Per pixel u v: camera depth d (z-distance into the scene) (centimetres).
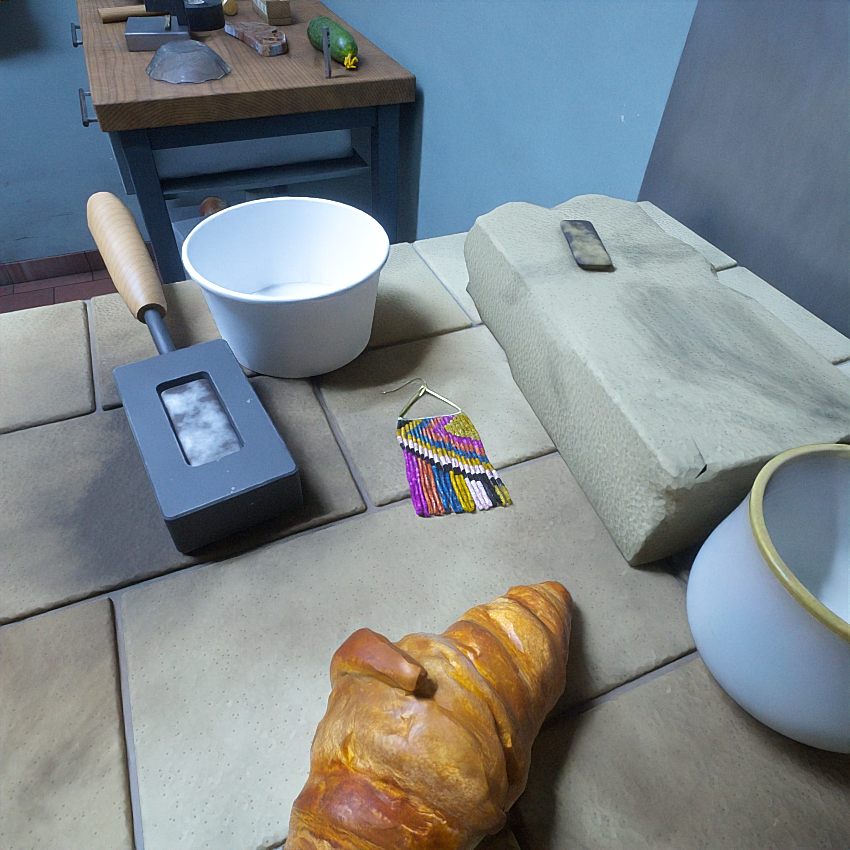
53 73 171.9
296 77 94.5
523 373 34.3
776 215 47.7
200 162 102.0
